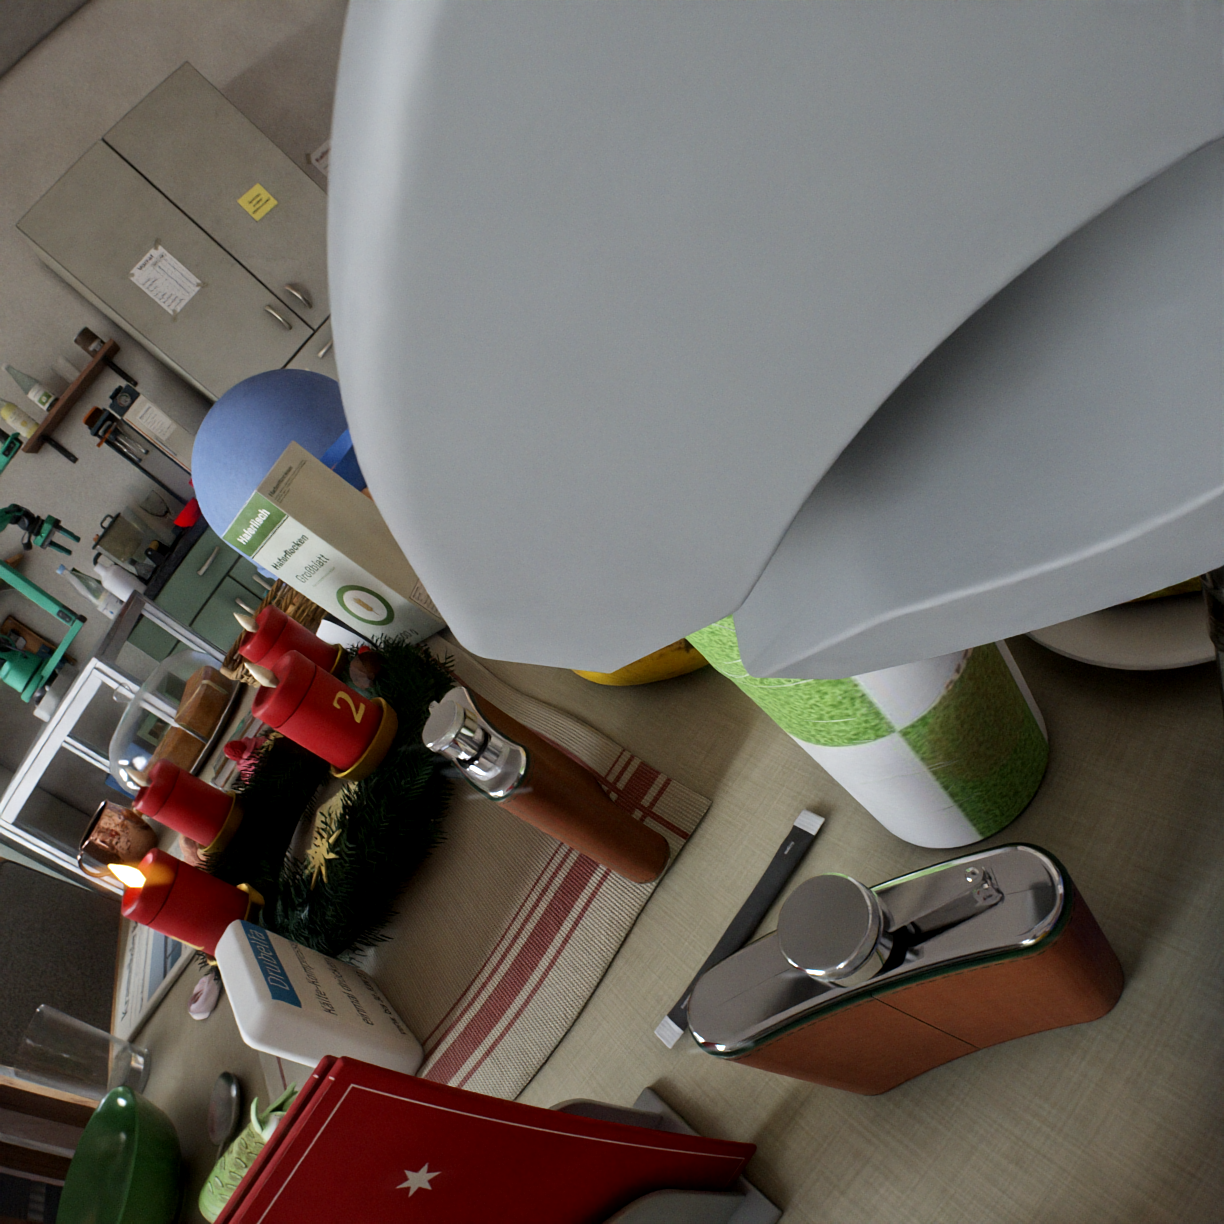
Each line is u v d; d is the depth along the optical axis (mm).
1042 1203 153
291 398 1401
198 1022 537
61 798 2500
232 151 2045
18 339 2143
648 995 288
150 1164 368
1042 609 59
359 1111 131
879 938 136
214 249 2096
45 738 1517
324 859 409
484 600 54
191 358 2137
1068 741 234
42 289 2151
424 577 52
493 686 530
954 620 61
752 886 290
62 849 1615
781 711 197
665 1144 186
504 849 409
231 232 2111
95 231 1883
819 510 70
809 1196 196
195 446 1423
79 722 2504
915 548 59
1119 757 218
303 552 590
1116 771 216
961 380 58
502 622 59
